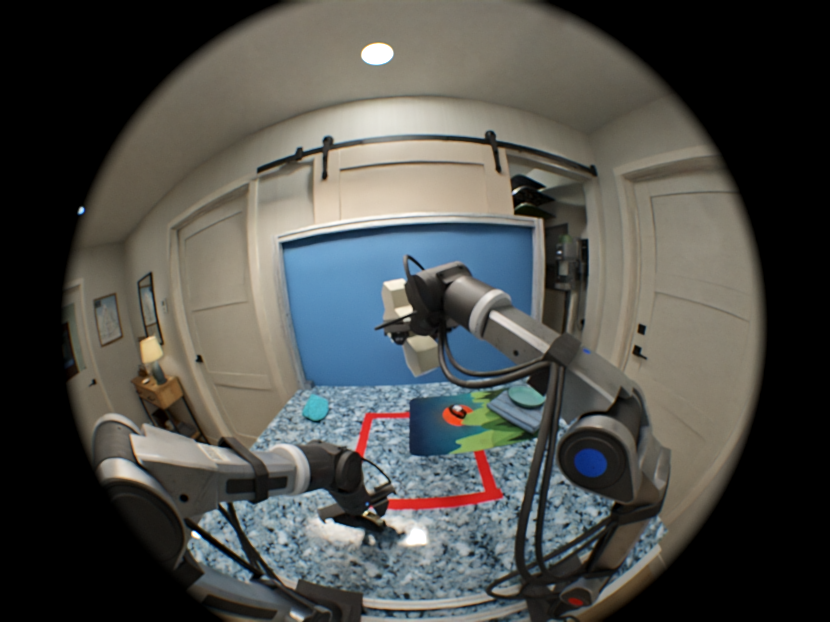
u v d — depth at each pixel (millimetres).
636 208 612
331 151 696
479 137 738
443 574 196
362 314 840
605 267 930
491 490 388
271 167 699
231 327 1029
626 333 825
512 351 172
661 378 585
